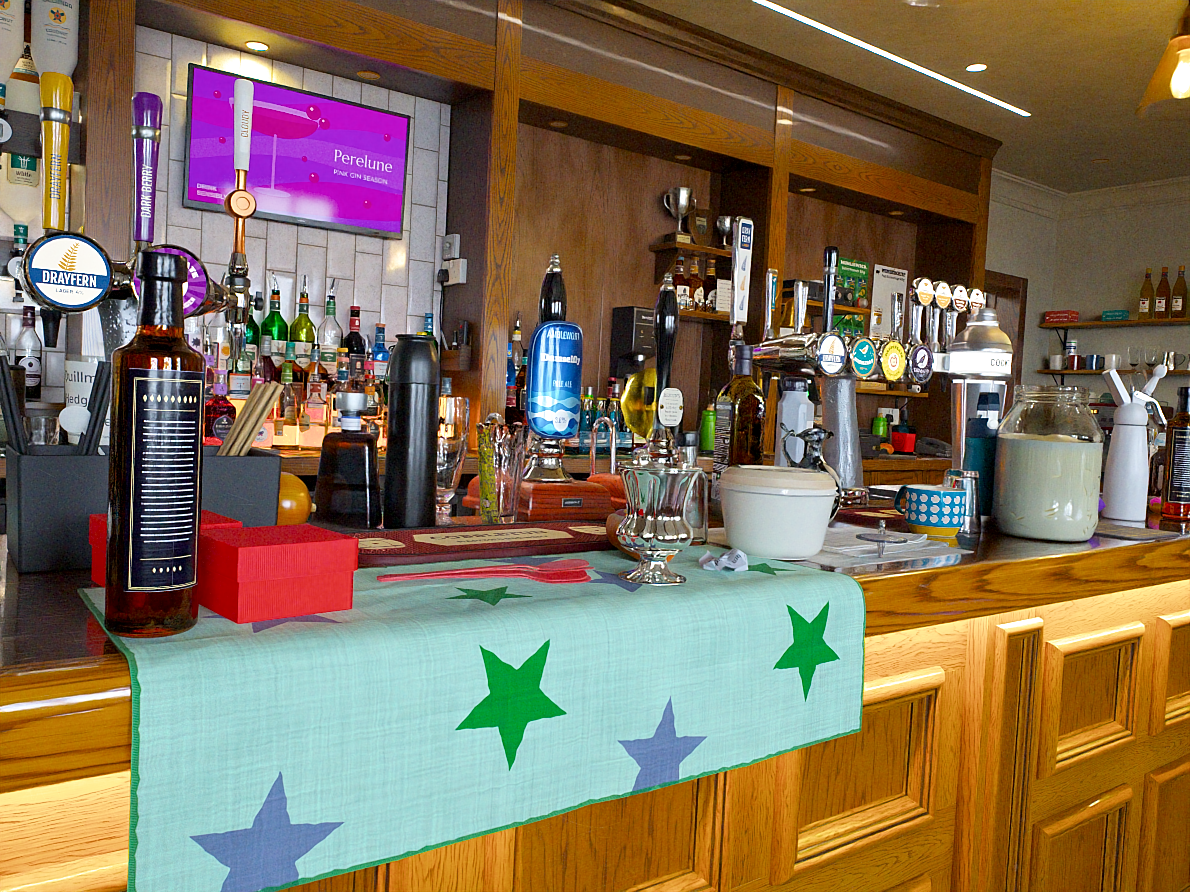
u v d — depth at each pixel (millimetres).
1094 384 5881
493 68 3124
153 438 635
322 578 742
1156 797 1723
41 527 847
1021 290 5848
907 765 1284
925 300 2243
